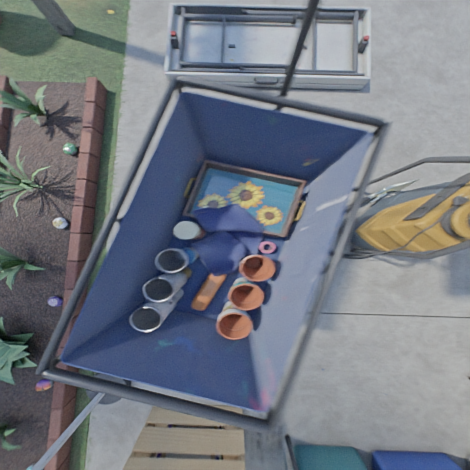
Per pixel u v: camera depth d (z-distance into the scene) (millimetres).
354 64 768
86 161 737
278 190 486
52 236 747
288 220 449
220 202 484
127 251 328
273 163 476
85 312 282
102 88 792
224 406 729
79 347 299
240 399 276
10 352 640
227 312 414
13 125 778
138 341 351
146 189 308
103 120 807
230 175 489
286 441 706
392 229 515
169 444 590
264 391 292
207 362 338
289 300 338
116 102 820
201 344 387
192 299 521
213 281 465
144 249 390
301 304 289
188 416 684
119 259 314
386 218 582
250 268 512
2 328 667
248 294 484
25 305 729
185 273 463
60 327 255
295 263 382
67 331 694
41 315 726
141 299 490
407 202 577
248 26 809
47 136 774
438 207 457
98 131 783
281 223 480
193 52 802
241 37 806
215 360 348
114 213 267
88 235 757
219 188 486
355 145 325
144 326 363
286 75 250
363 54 794
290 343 274
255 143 401
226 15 778
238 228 441
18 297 731
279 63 798
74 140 773
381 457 695
